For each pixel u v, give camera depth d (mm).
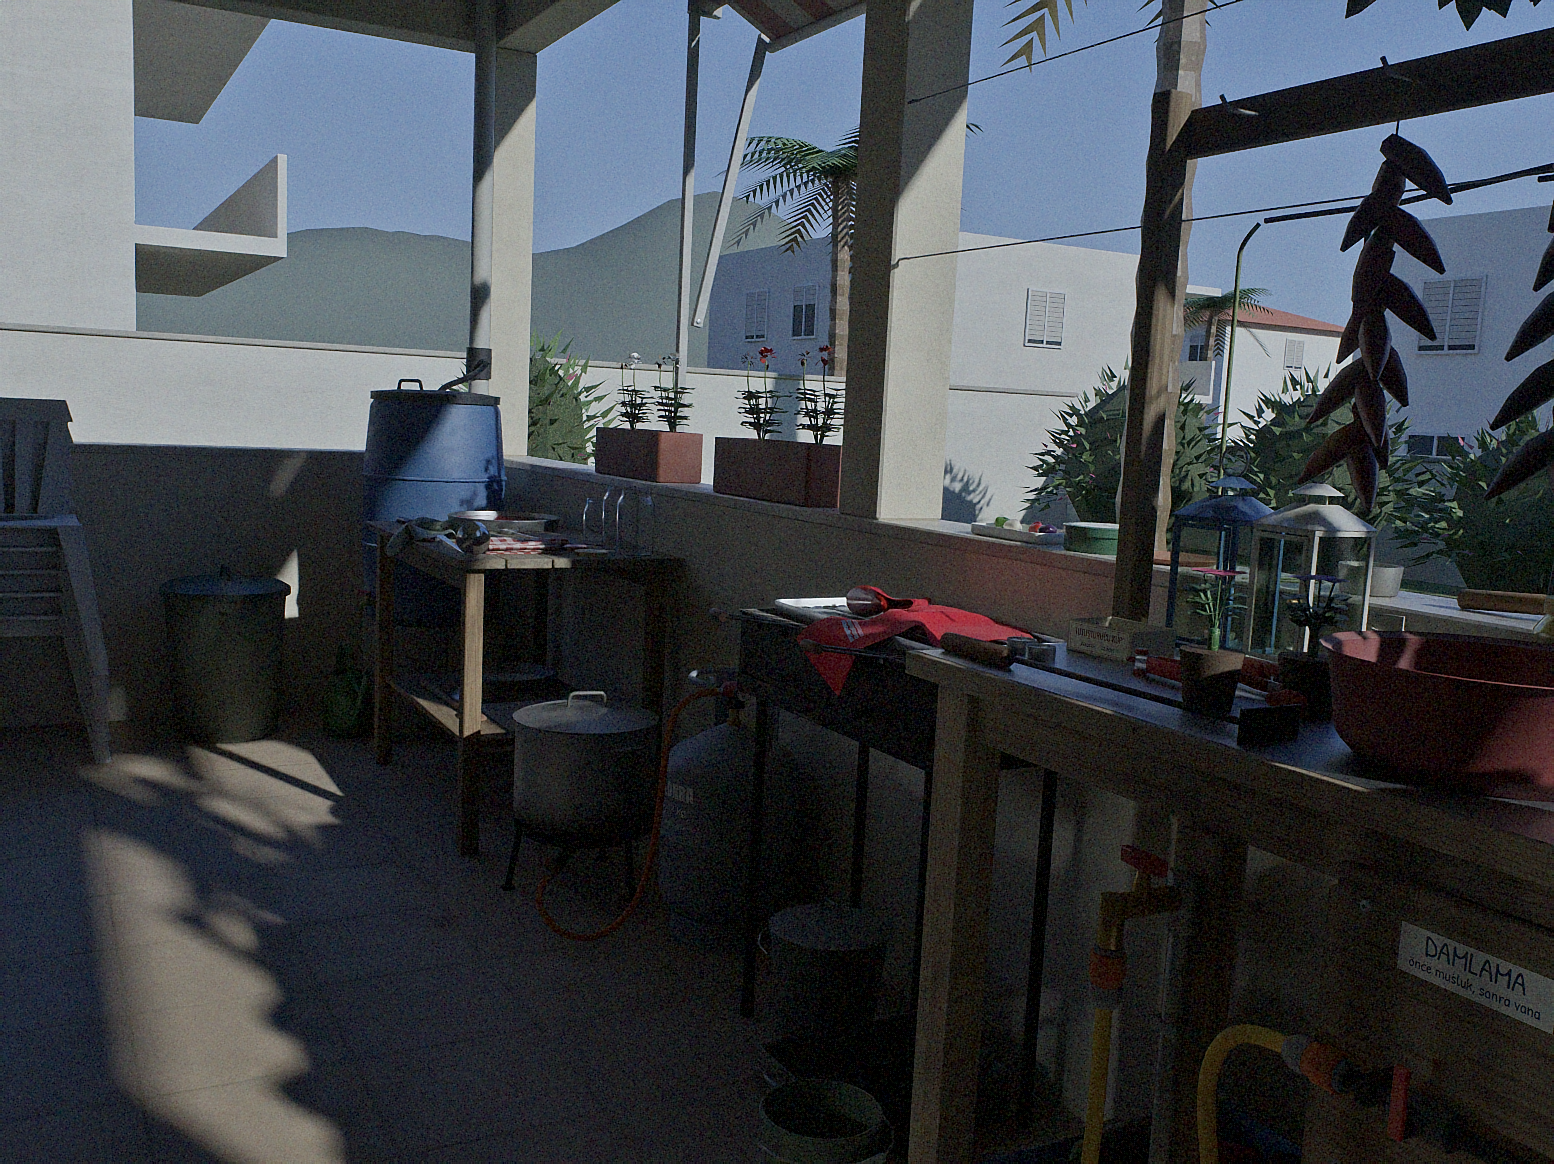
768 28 3872
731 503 3319
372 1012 2518
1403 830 1087
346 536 4881
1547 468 1294
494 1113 2182
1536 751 1083
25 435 4309
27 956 2689
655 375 13116
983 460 15125
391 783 4012
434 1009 2543
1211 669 1388
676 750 2915
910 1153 1764
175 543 4613
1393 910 1113
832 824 2936
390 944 2834
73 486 4443
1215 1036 1322
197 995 2553
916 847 2659
